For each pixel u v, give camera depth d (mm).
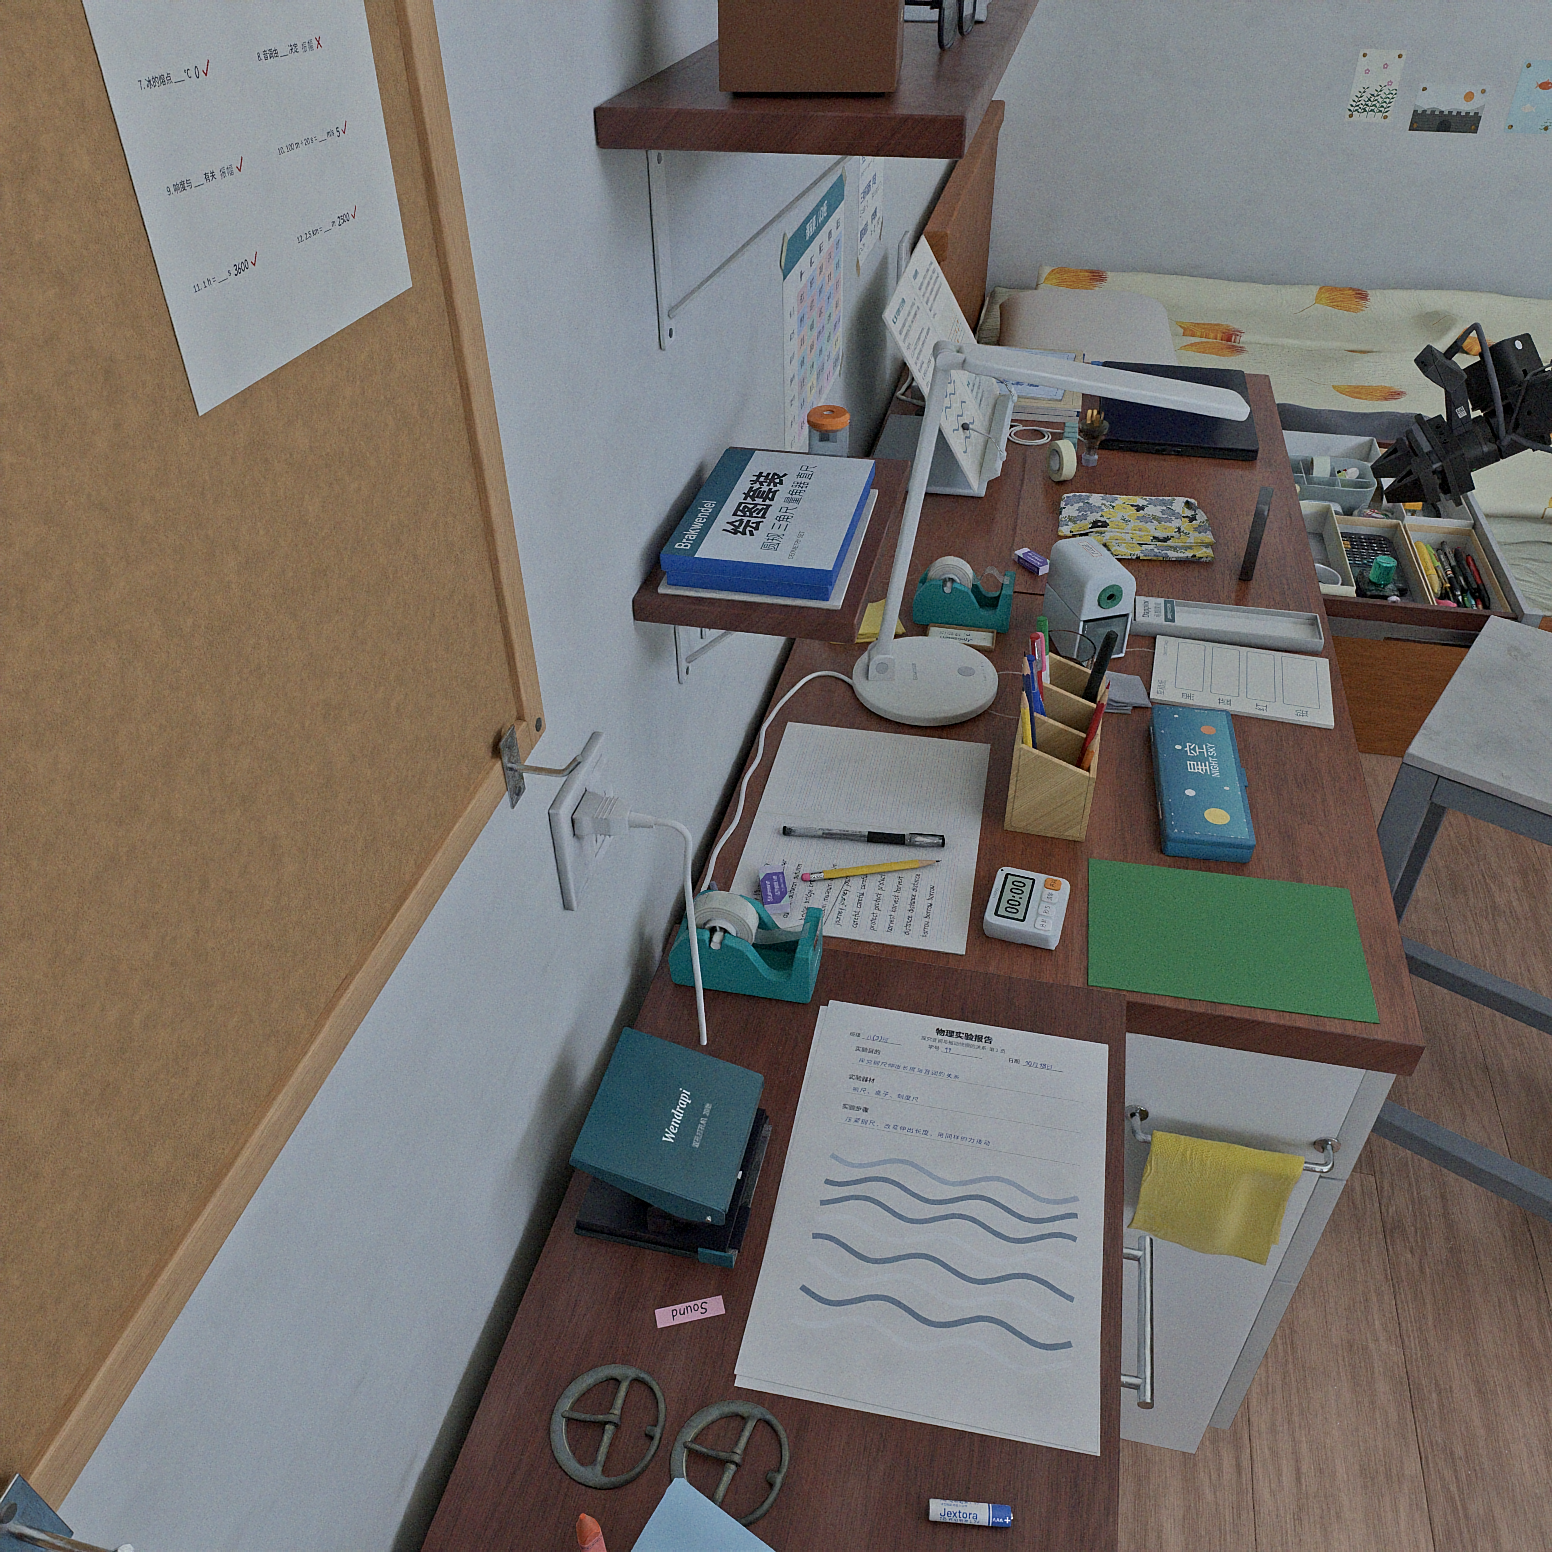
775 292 1177
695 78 758
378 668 517
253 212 399
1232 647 1384
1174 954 1024
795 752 1251
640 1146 770
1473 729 1369
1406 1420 1441
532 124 620
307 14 412
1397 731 2409
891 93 706
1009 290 3148
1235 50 2812
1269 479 1729
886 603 1276
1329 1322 1539
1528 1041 1880
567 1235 800
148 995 399
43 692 339
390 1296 629
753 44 685
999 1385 718
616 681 861
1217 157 2952
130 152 343
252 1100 465
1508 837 2250
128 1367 401
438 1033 648
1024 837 1145
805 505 912
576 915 841
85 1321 387
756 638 1288
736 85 695
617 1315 757
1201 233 3062
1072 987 960
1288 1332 1530
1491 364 1302
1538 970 1994
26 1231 357
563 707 767
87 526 348
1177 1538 1348
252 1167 459
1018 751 1097
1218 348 2732
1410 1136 1600
